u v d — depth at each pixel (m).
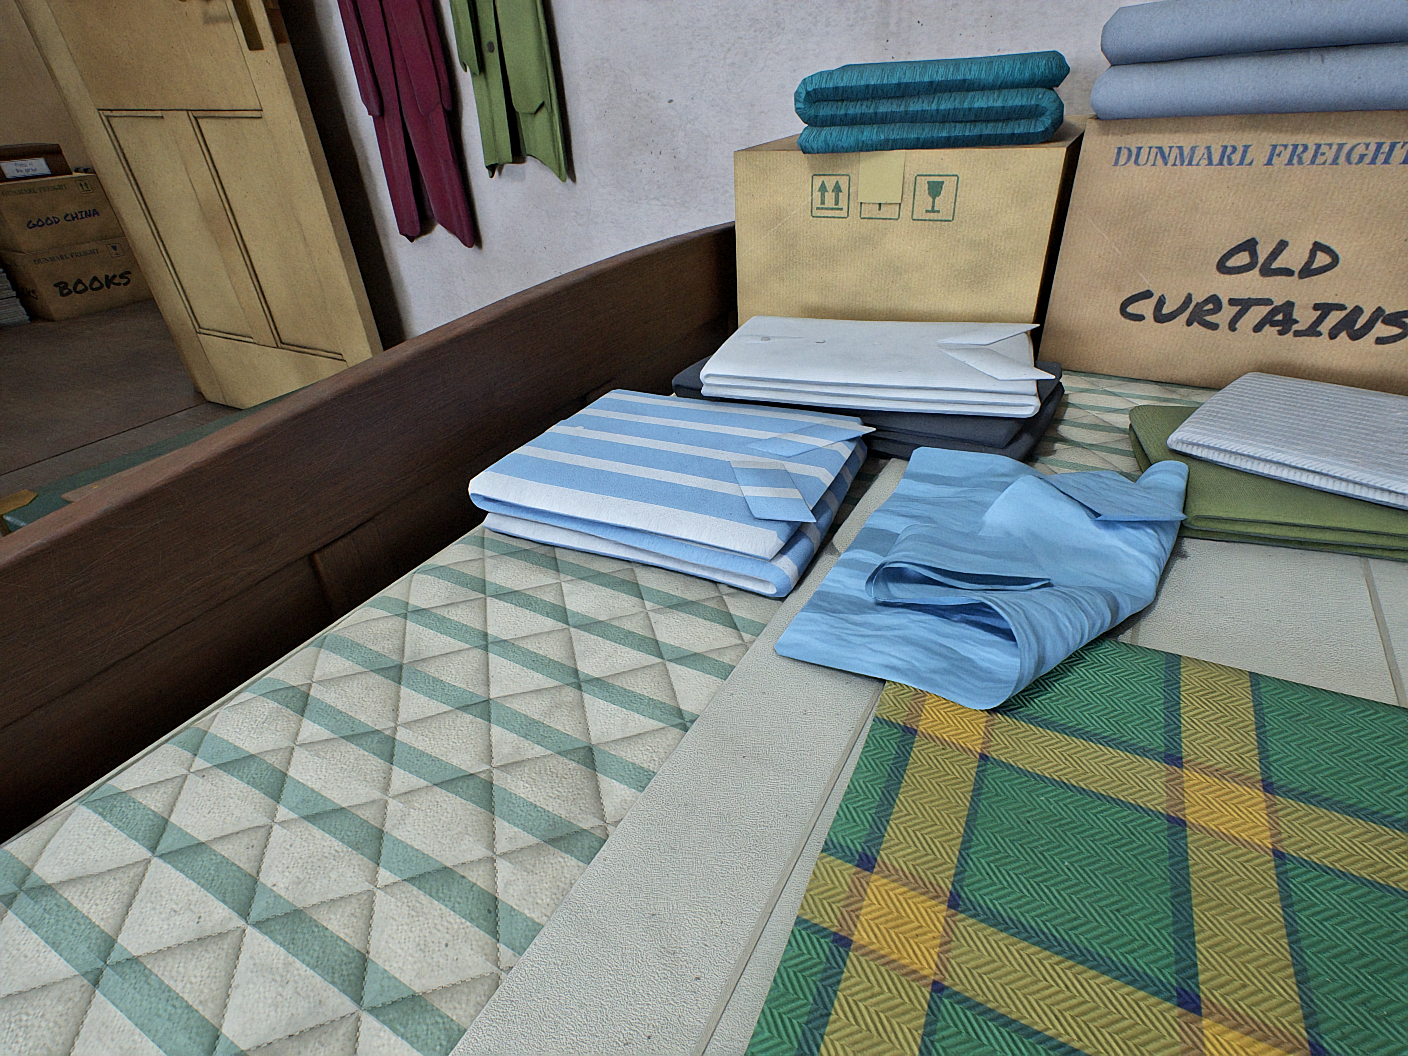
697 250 0.891
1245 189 0.680
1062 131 0.828
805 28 1.201
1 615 0.393
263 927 0.333
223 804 0.390
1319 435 0.558
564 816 0.370
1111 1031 0.271
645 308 0.825
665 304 0.857
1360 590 0.478
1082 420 0.723
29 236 3.173
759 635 0.470
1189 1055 0.265
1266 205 0.678
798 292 0.909
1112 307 0.777
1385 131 0.619
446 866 0.351
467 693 0.449
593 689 0.448
